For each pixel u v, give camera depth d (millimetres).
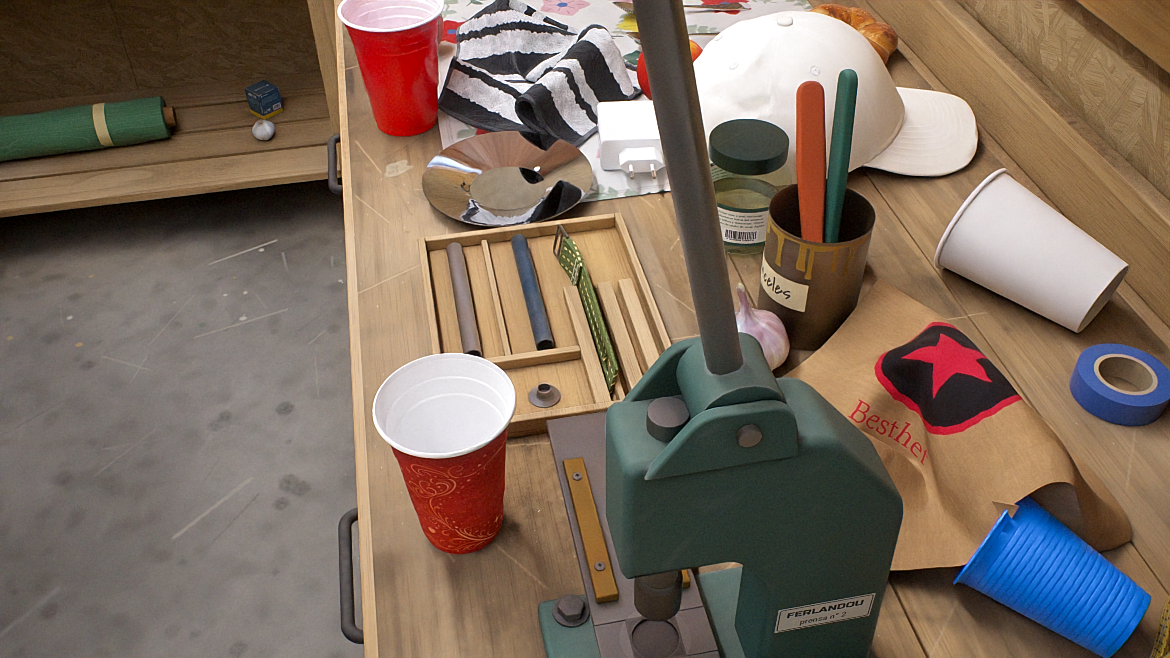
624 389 741
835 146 732
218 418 1977
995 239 772
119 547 1758
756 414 412
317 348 2117
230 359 2097
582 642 580
